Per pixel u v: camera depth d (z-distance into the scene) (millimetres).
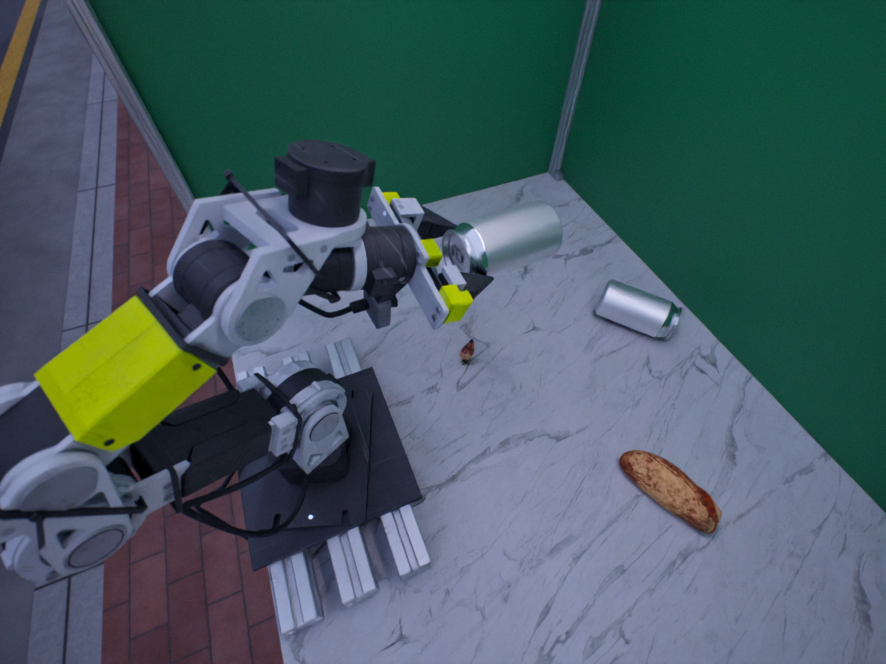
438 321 385
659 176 758
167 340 281
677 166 717
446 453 626
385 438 589
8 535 251
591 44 807
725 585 533
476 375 703
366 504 531
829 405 610
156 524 1378
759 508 587
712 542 562
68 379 276
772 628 508
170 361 275
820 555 555
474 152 906
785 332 636
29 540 277
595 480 606
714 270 715
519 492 595
